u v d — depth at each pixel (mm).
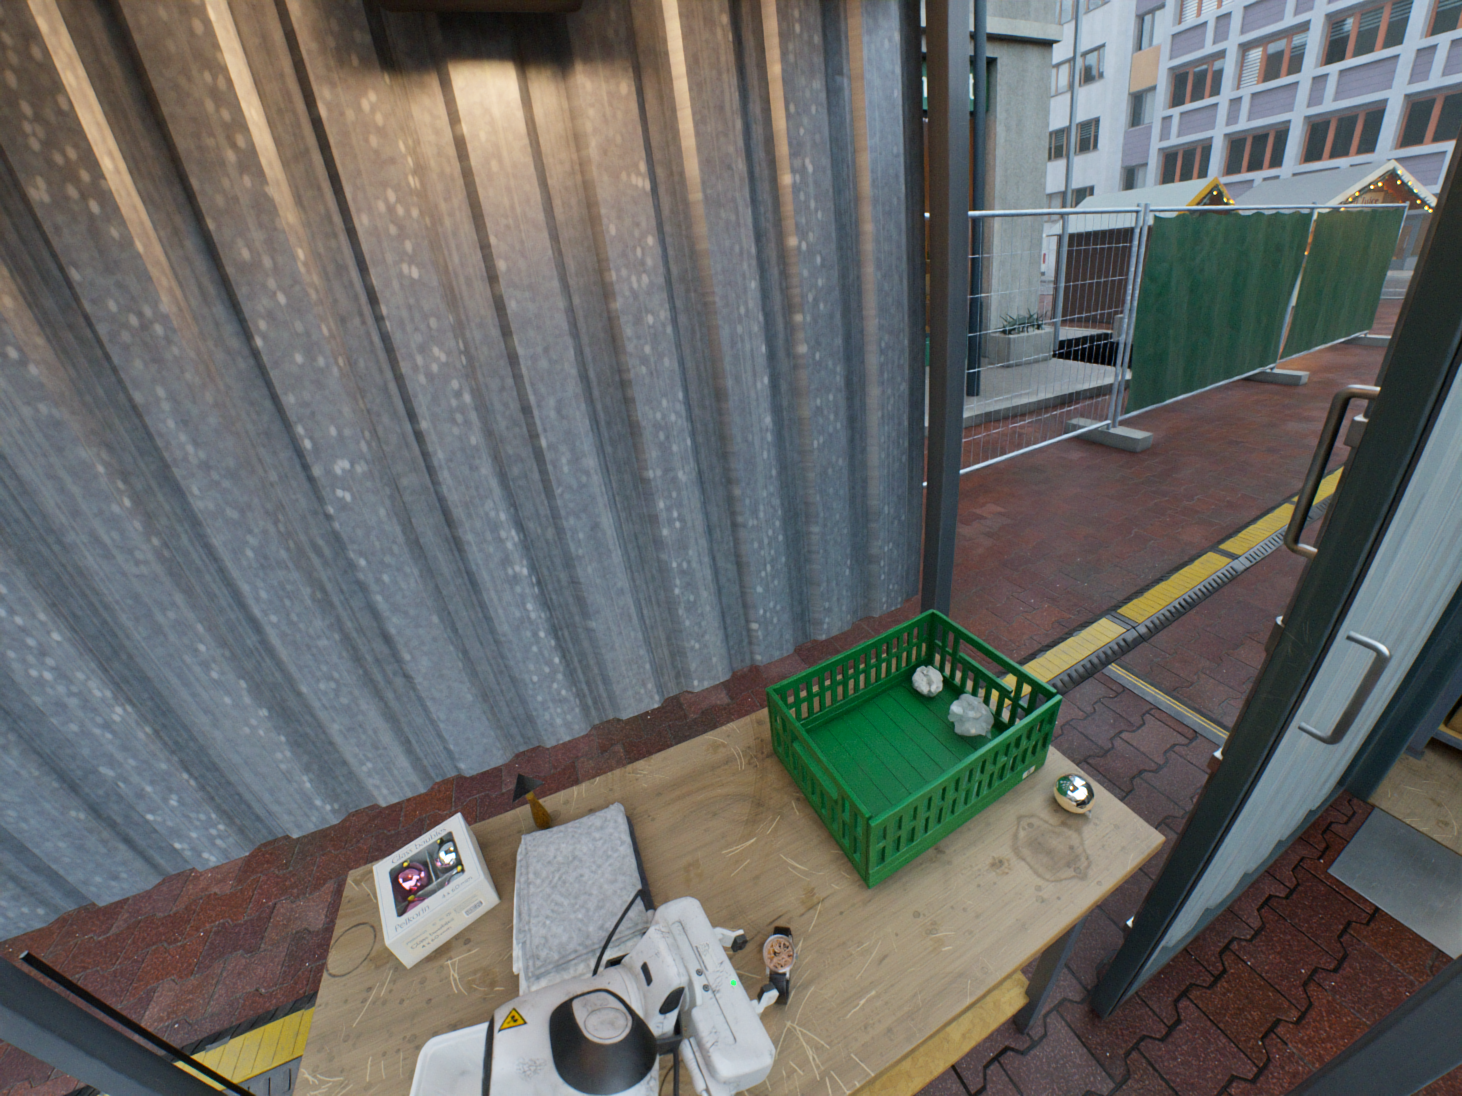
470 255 619
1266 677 609
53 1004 666
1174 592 2304
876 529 1047
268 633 648
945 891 670
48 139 418
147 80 436
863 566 1084
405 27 513
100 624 572
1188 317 4220
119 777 621
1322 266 5118
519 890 704
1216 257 4053
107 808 638
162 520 568
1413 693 1194
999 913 632
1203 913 1122
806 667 2304
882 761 875
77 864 631
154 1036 771
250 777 697
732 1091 422
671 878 739
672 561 874
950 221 821
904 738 915
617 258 679
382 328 601
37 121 410
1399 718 1230
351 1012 598
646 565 873
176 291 506
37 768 582
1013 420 5153
